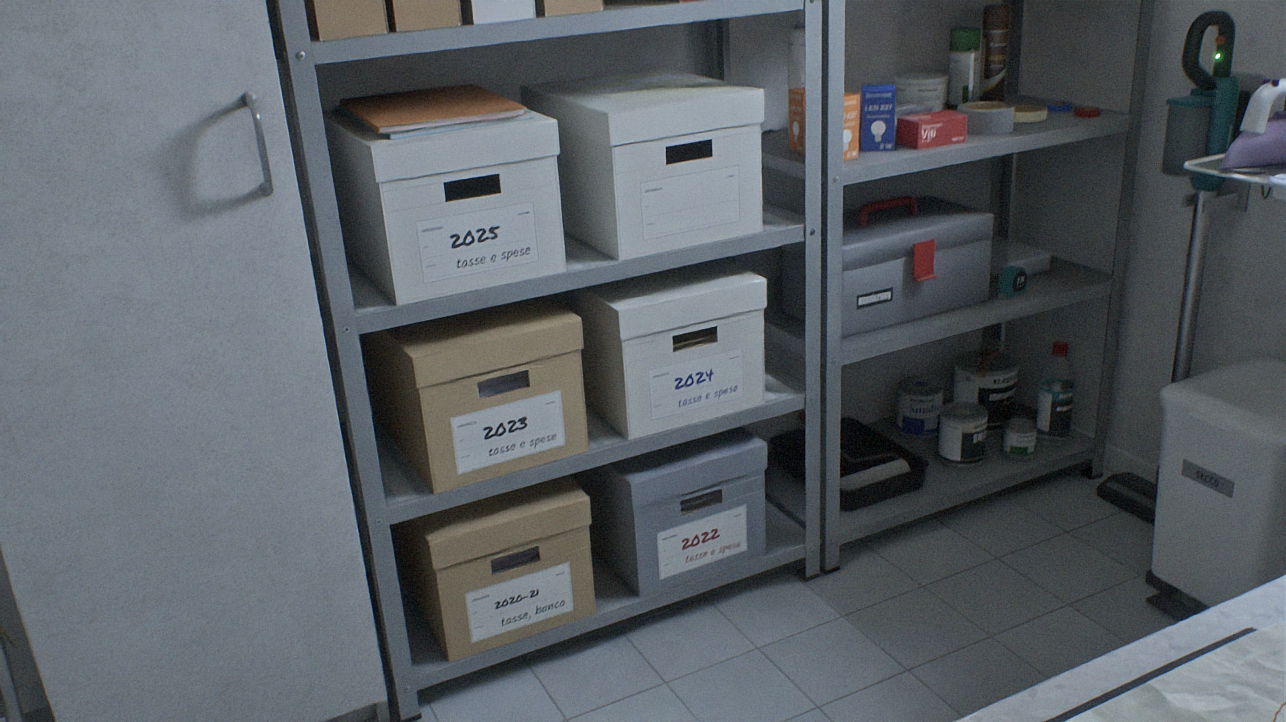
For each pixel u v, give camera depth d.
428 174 1.757
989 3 2.651
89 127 1.518
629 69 2.292
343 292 1.747
